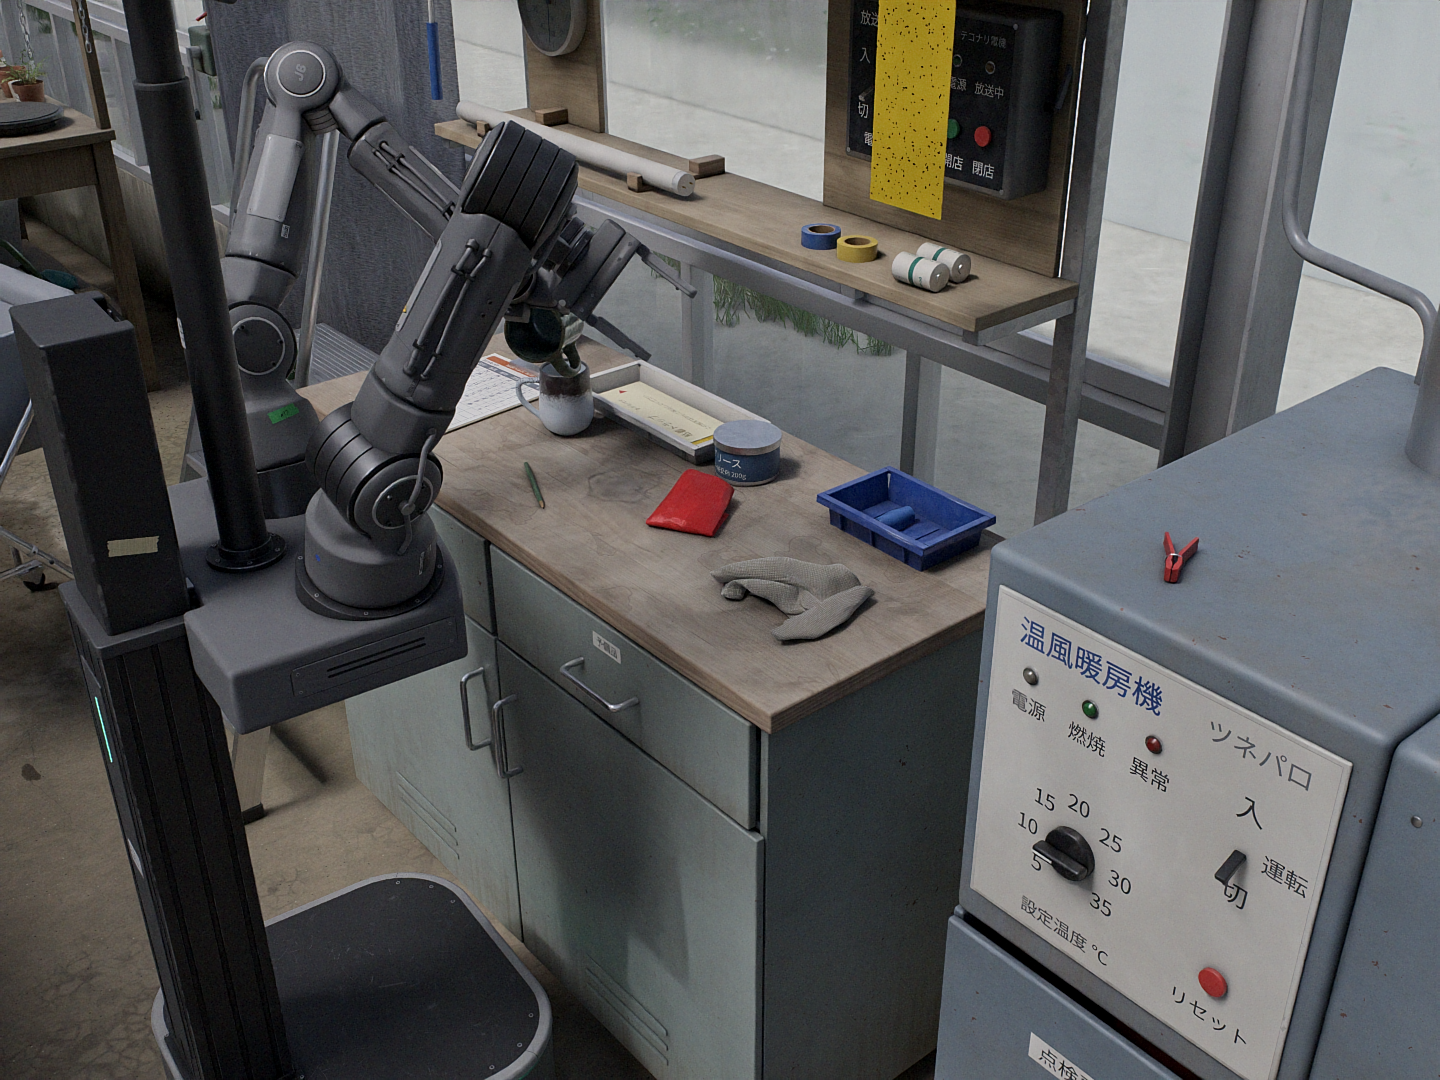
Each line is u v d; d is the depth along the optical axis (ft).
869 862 6.424
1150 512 4.272
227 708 5.116
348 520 4.953
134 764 5.451
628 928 6.987
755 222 6.490
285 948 7.207
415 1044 6.684
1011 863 4.443
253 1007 6.216
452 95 9.620
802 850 6.068
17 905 8.659
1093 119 5.503
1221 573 3.969
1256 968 3.821
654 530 6.739
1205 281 6.250
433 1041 6.699
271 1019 6.309
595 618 6.302
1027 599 4.050
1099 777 4.044
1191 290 6.207
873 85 5.916
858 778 6.134
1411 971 3.472
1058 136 5.600
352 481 4.871
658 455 7.418
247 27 11.713
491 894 8.194
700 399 7.829
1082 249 5.727
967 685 6.401
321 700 5.213
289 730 10.136
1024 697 4.174
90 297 5.115
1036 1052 4.591
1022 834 4.363
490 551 6.868
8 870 8.922
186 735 5.527
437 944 7.226
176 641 5.353
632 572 6.411
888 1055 7.166
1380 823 3.416
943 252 5.785
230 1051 6.238
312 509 5.198
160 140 4.837
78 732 10.128
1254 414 6.317
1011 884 4.473
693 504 6.760
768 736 5.648
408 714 8.313
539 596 6.628
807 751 5.840
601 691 6.456
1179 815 3.862
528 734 7.172
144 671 5.327
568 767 6.944
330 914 7.410
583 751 6.772
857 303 8.358
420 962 7.123
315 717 10.266
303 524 5.874
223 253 15.452
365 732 8.953
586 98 7.862
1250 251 6.089
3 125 13.625
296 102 5.982
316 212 8.268
